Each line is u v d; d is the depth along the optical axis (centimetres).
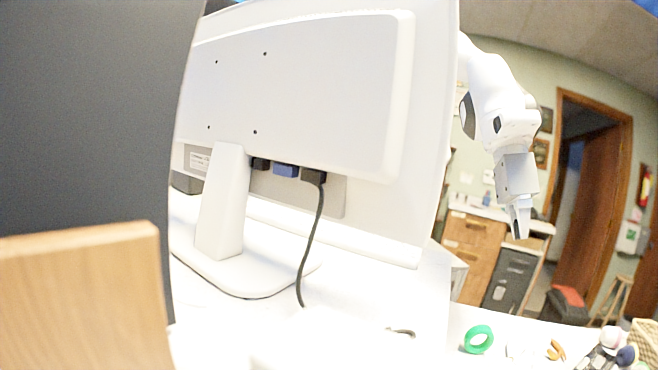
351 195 29.7
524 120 26.1
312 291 33.1
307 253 26.6
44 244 6.2
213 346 19.4
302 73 26.8
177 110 16.1
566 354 24.6
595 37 89.8
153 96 14.1
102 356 8.4
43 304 5.8
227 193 32.5
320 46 25.2
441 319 29.0
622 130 128.2
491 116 33.0
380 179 24.8
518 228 31.9
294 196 32.8
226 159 33.3
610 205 137.1
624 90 106.8
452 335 35.1
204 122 36.1
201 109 36.2
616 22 59.5
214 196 33.7
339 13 23.8
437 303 33.1
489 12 139.5
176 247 33.5
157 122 14.9
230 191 32.5
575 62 134.8
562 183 293.7
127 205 14.1
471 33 181.9
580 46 112.5
